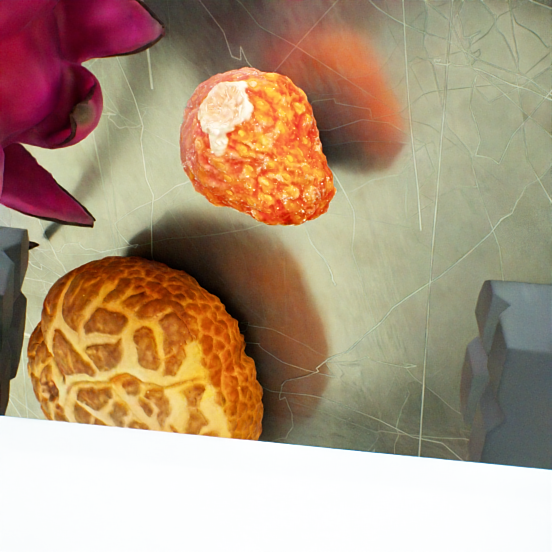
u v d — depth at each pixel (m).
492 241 0.192
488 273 0.195
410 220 0.199
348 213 0.206
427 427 0.216
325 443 0.232
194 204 0.225
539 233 0.187
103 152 0.233
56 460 0.103
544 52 0.174
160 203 0.230
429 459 0.111
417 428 0.217
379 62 0.190
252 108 0.189
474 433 0.155
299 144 0.192
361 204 0.204
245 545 0.098
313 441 0.233
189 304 0.221
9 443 0.105
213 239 0.226
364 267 0.209
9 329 0.154
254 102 0.190
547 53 0.174
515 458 0.150
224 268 0.228
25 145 0.245
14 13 0.172
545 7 0.171
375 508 0.103
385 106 0.193
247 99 0.189
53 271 0.256
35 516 0.098
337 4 0.190
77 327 0.225
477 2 0.177
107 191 0.237
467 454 0.213
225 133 0.190
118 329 0.220
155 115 0.221
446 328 0.204
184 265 0.233
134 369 0.220
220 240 0.225
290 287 0.220
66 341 0.227
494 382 0.148
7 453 0.103
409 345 0.210
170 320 0.219
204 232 0.227
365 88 0.194
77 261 0.250
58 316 0.228
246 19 0.201
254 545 0.098
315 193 0.192
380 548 0.100
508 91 0.180
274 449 0.109
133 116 0.225
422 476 0.108
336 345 0.220
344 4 0.189
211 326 0.221
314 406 0.229
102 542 0.097
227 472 0.105
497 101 0.181
